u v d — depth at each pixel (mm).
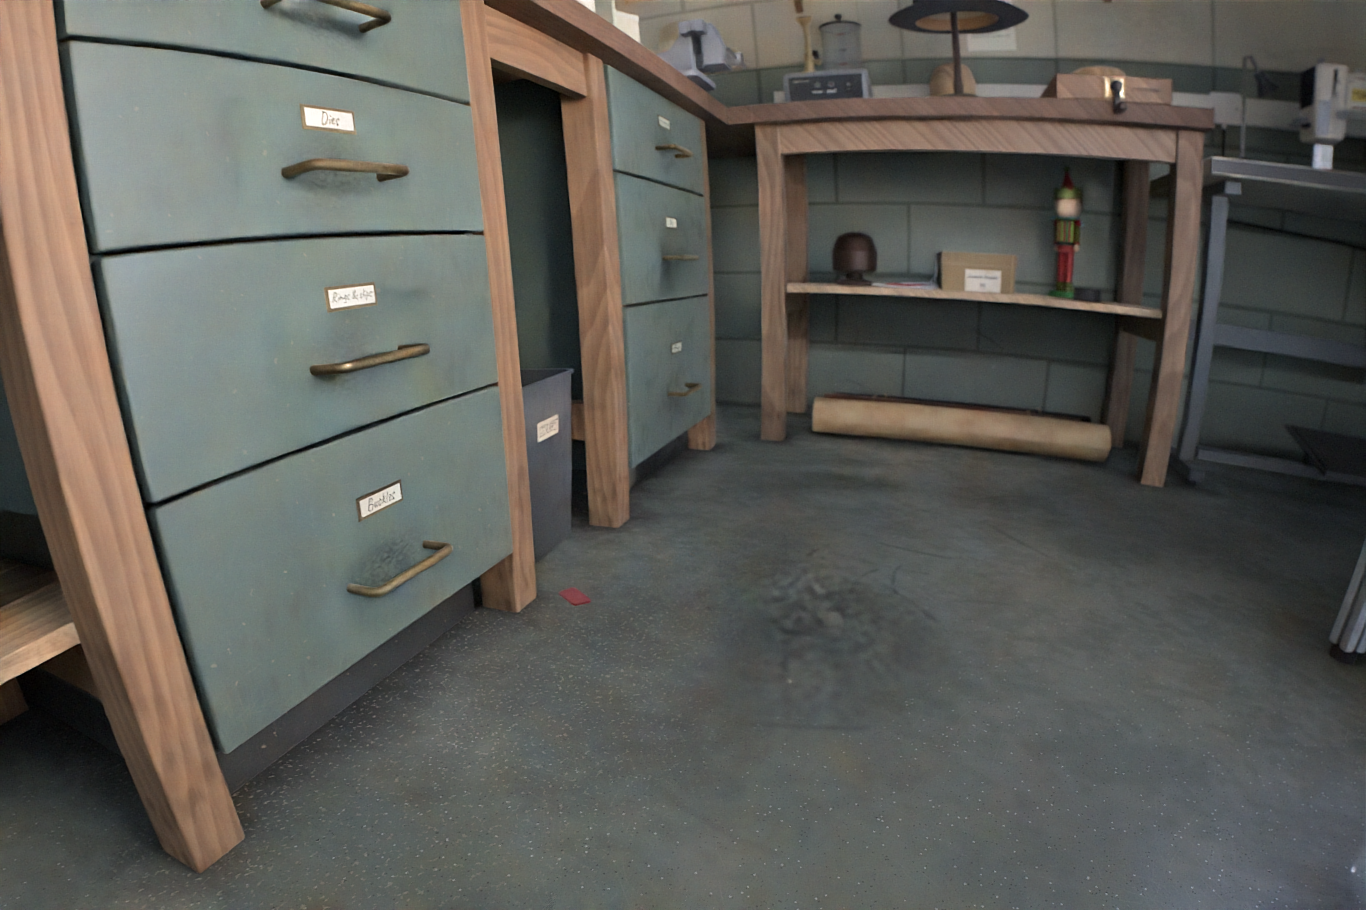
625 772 688
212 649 582
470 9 704
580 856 593
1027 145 1172
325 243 603
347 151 599
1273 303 1237
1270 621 724
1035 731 636
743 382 2299
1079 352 1642
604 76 1015
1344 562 838
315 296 607
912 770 623
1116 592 873
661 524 1308
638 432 1312
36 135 375
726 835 590
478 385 846
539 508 1157
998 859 501
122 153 425
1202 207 1263
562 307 1246
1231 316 1326
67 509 461
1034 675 725
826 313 2045
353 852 625
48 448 444
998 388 1830
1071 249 1434
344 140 593
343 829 655
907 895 492
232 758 709
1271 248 1185
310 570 665
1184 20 1071
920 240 1784
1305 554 889
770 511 1321
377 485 725
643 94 1136
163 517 522
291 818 674
